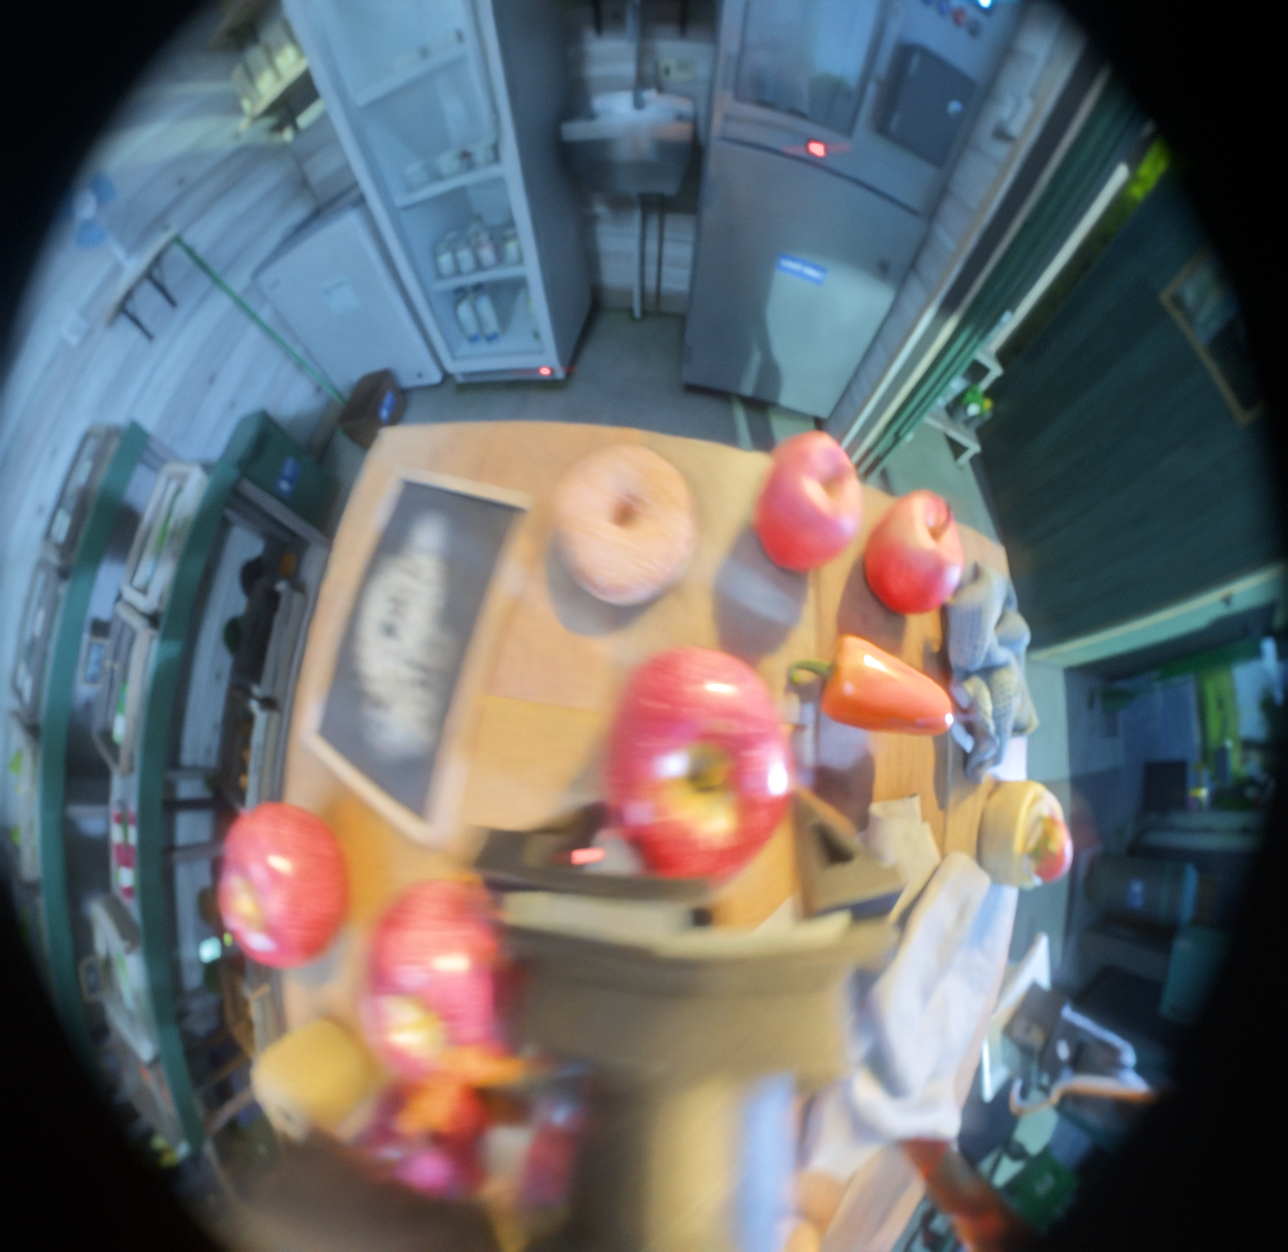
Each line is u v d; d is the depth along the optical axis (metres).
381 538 0.215
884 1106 0.079
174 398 0.447
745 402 1.265
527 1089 0.050
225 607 0.856
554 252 0.888
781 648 0.193
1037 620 0.891
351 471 1.257
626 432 0.235
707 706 0.108
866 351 0.856
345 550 0.219
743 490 0.221
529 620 0.200
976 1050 0.093
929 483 1.183
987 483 1.209
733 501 0.219
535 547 0.212
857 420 0.946
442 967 0.089
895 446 0.933
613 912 0.070
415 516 0.218
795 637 0.195
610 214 1.038
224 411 0.696
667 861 0.095
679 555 0.186
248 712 0.813
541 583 0.206
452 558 0.208
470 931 0.107
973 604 0.145
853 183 0.427
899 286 0.590
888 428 0.917
